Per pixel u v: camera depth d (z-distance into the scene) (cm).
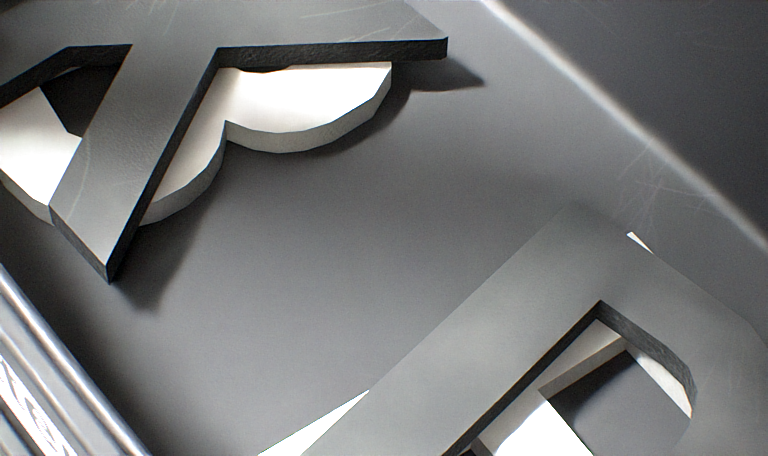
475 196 51.4
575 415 46.6
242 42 52.5
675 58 49.8
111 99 51.0
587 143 52.8
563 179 51.9
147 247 50.0
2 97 51.7
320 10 53.5
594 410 46.7
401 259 49.9
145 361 47.5
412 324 48.5
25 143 51.2
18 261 49.6
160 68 51.8
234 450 45.8
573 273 47.2
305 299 48.9
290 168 52.0
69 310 48.5
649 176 52.0
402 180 51.8
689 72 49.6
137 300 48.8
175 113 50.7
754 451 43.7
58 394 34.4
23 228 50.4
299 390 47.0
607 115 53.6
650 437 46.2
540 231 48.1
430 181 51.7
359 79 53.0
